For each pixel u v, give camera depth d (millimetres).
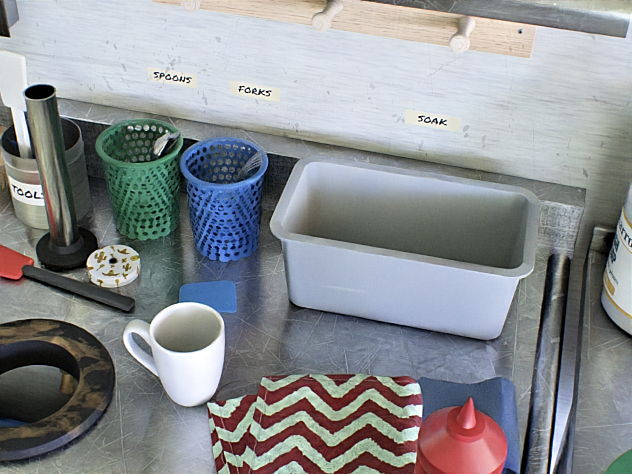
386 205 1300
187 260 1322
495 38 1195
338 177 1293
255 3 1254
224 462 1042
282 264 1321
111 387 1129
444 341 1213
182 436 1086
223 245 1301
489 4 923
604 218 1330
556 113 1253
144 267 1309
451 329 1213
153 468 1051
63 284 1263
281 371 1167
